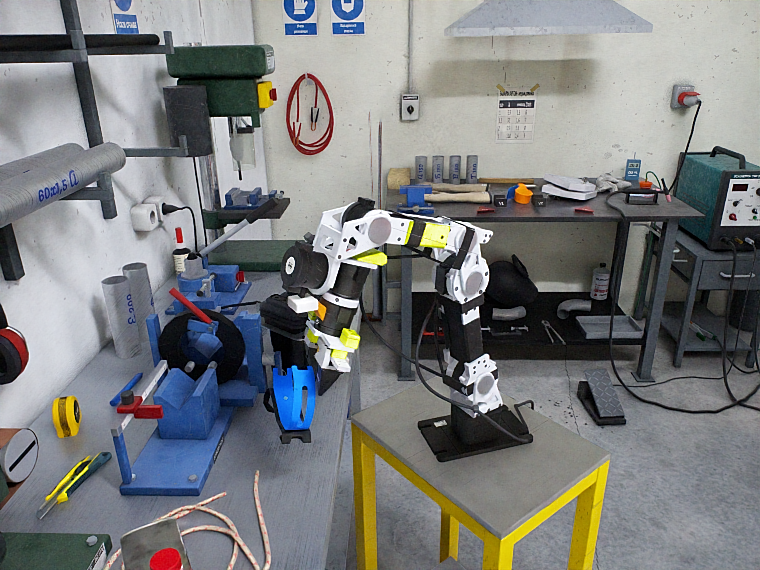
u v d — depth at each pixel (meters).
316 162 3.380
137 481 1.040
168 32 1.377
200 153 1.803
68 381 1.391
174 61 1.787
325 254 0.900
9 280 1.167
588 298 3.375
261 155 3.295
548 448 1.197
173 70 1.797
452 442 1.204
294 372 0.958
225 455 1.131
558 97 3.194
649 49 3.085
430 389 1.112
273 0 3.065
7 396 1.176
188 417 1.124
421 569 1.961
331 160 3.373
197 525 0.970
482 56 3.130
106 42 1.145
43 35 0.954
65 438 1.187
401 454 1.188
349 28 3.100
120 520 0.983
